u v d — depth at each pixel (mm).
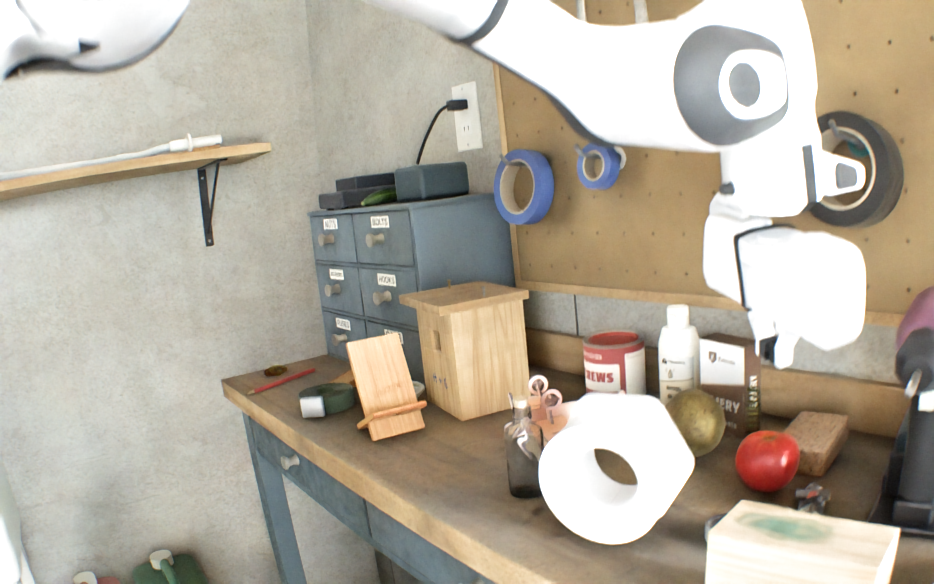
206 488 1637
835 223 612
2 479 1187
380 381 910
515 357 961
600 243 989
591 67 498
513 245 1148
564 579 521
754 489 618
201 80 1568
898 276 626
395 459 820
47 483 1381
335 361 1345
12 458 1326
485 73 1166
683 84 419
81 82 1384
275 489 1287
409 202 1118
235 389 1202
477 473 756
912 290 614
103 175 1262
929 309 414
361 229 1179
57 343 1397
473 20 422
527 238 1119
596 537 568
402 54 1368
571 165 1008
